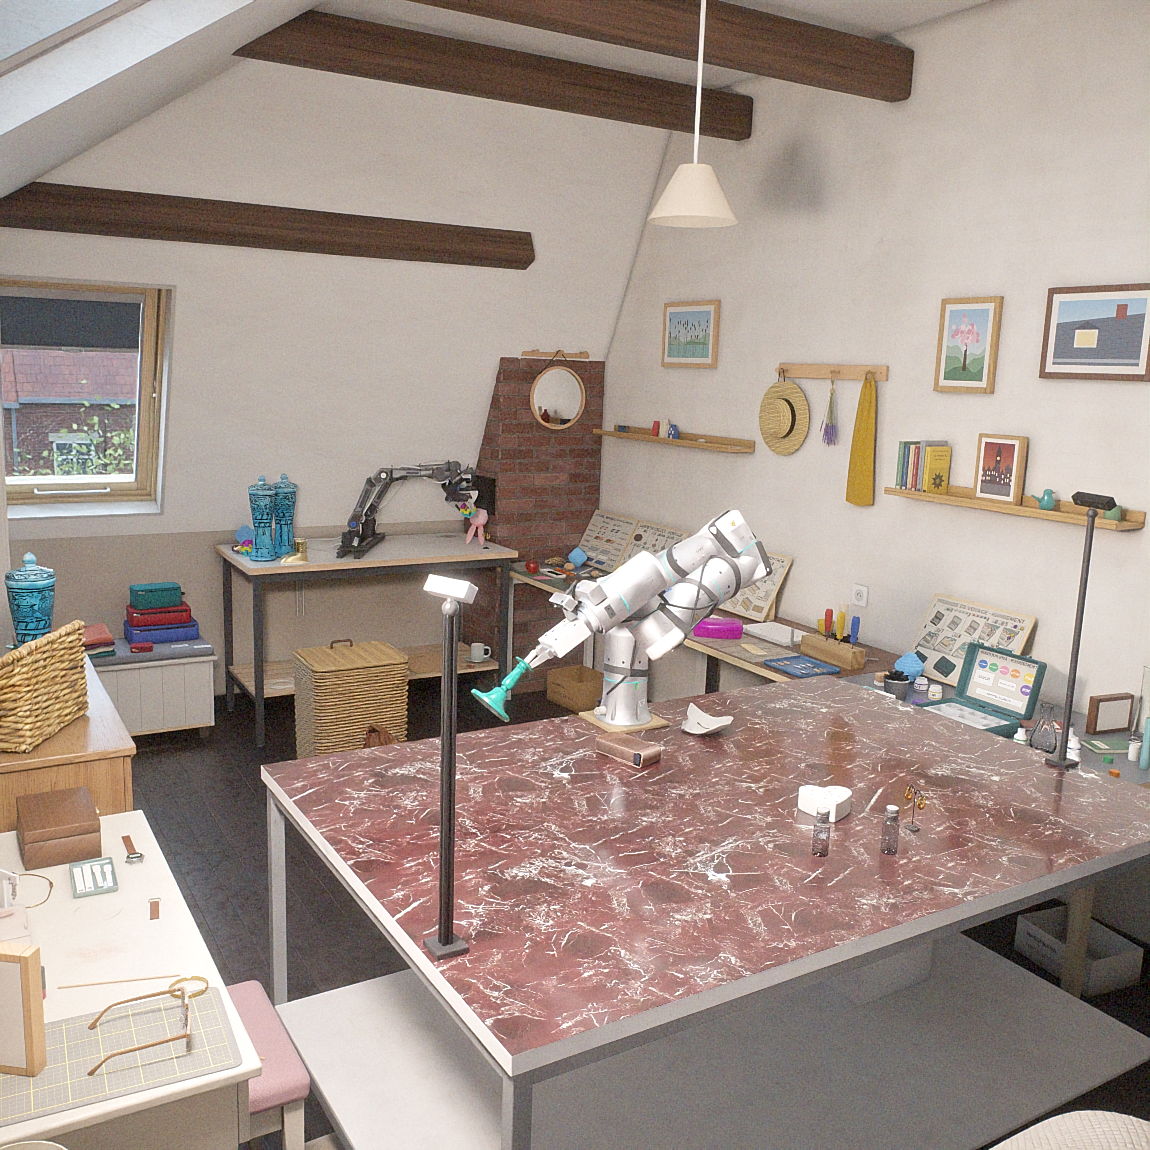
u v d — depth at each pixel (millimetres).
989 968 3039
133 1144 1631
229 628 5640
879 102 4263
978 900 2111
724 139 5086
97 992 1869
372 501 5860
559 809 2464
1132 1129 1672
